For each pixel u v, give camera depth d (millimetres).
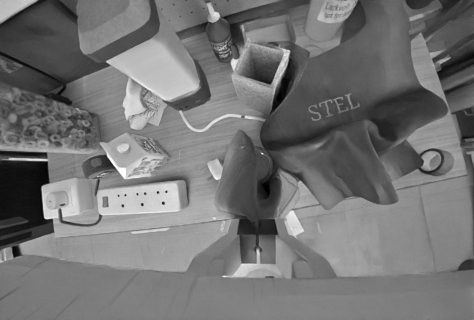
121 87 371
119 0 131
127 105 313
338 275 1021
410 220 976
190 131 336
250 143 205
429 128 268
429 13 225
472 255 897
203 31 348
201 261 57
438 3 222
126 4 129
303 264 52
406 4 230
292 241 66
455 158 257
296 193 273
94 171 294
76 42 298
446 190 952
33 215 409
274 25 321
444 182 956
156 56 180
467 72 603
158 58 184
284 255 67
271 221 84
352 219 1034
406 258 963
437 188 961
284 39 317
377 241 999
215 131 328
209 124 325
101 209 317
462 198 932
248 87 223
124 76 372
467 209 922
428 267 936
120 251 1275
